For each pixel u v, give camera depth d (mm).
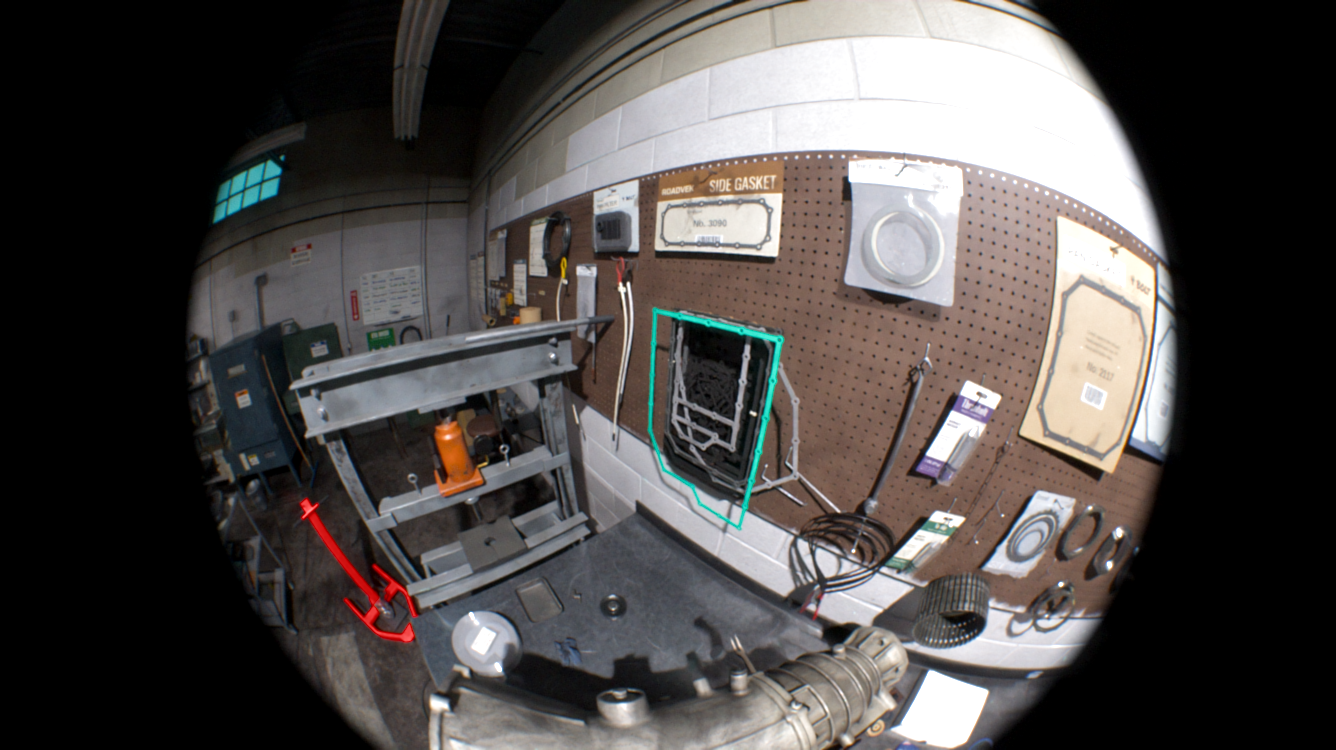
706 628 712
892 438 494
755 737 209
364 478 512
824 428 596
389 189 2035
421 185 2362
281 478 963
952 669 297
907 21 232
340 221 1656
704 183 658
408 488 1908
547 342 874
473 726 113
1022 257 263
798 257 571
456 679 201
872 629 458
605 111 925
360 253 2008
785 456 673
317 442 1531
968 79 218
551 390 931
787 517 691
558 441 993
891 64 322
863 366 521
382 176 1908
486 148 2231
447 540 1578
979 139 267
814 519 637
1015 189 236
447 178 2589
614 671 538
